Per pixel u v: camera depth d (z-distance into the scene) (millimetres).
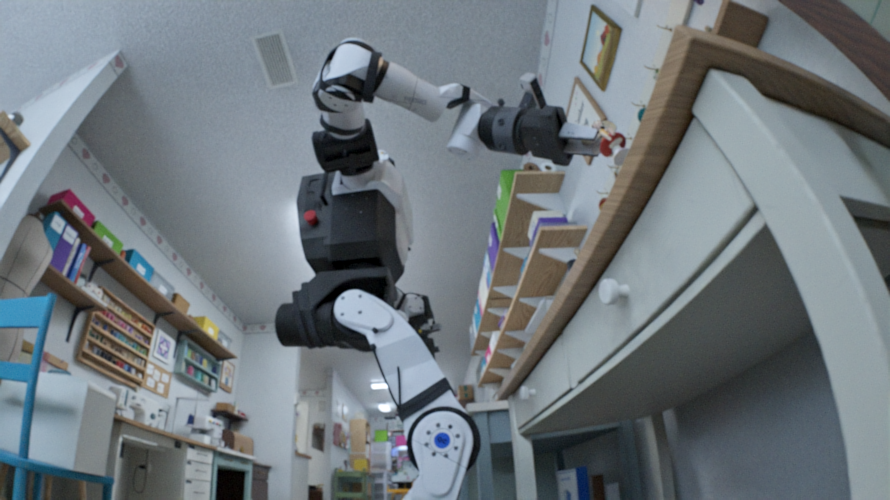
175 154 2124
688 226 253
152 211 2583
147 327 2549
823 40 221
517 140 593
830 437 320
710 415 701
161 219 2675
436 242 3049
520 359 776
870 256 91
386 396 7486
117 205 2277
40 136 1095
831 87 140
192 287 3292
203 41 1482
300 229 960
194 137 2025
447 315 4247
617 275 395
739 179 182
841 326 102
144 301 2544
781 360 472
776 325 330
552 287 1854
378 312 811
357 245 896
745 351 419
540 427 836
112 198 2219
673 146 251
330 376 5797
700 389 640
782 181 137
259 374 4065
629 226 354
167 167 2213
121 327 2268
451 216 2761
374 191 923
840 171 135
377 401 7864
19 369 713
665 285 298
